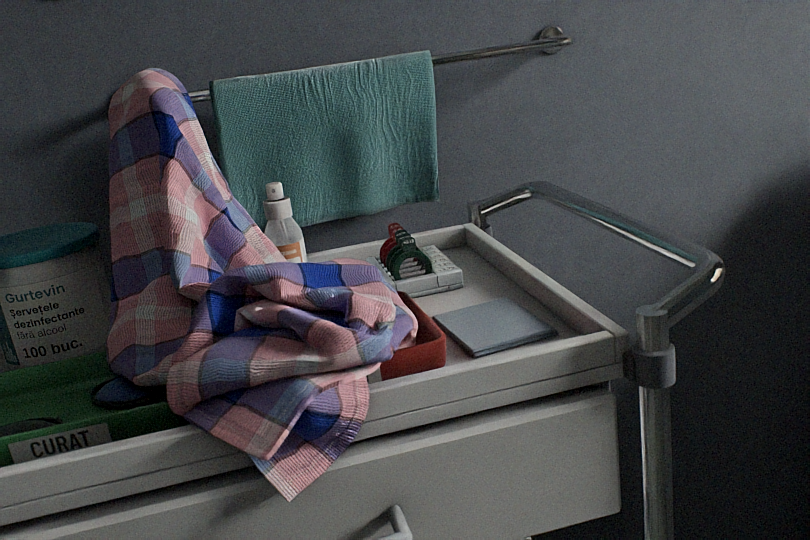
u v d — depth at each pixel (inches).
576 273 40.49
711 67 39.09
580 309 24.05
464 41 35.80
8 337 26.55
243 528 20.39
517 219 38.86
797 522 49.07
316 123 31.84
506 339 24.10
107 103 32.96
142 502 19.93
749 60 39.48
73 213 33.85
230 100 31.16
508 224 38.82
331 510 20.86
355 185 32.92
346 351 19.67
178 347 23.67
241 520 20.31
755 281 43.28
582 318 23.93
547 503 22.48
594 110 38.24
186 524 19.97
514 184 38.31
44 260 25.73
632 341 42.45
